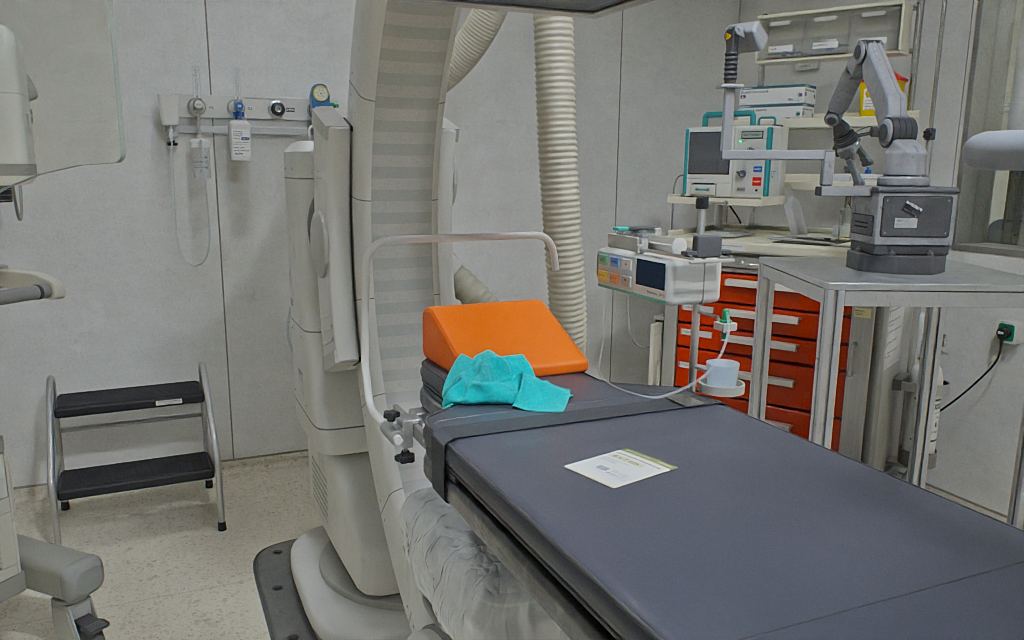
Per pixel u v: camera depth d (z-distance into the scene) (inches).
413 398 78.38
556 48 66.64
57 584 76.68
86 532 109.32
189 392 113.94
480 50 107.54
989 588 27.88
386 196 77.54
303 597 87.44
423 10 68.94
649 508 34.24
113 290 119.02
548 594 32.13
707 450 41.27
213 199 122.04
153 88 116.08
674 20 146.94
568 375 55.70
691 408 48.43
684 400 49.07
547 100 67.54
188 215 121.09
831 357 75.12
